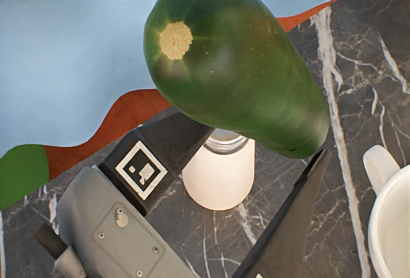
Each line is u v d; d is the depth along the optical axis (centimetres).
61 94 59.8
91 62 60.3
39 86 58.4
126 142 38.8
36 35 52.0
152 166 38.9
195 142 40.6
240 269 40.6
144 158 38.9
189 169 63.7
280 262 40.4
